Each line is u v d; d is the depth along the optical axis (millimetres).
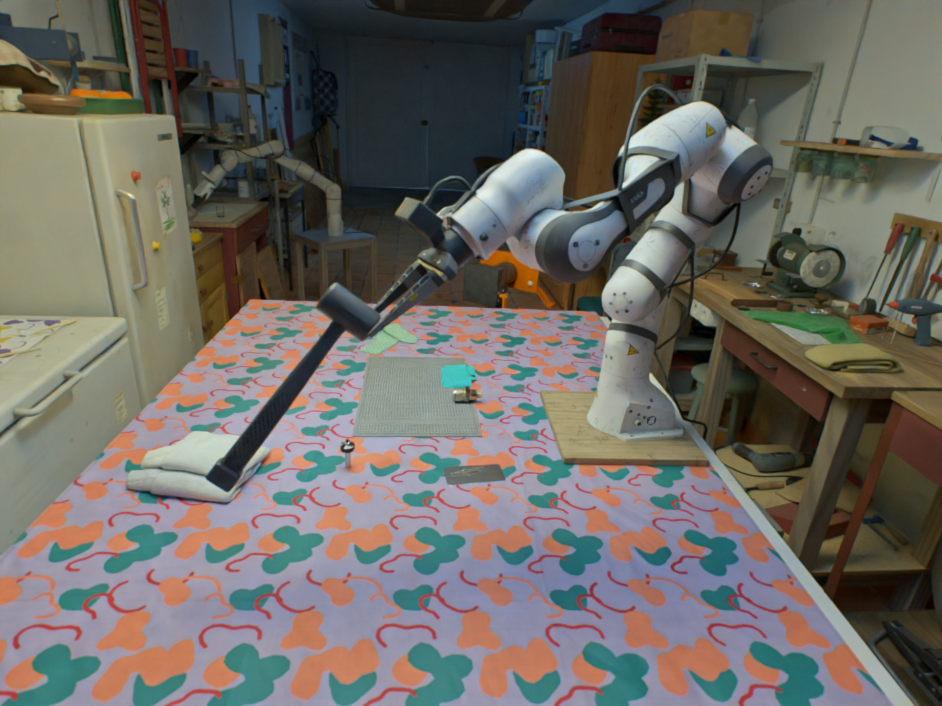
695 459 1273
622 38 4005
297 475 1169
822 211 2542
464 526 1055
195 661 775
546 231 825
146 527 1007
